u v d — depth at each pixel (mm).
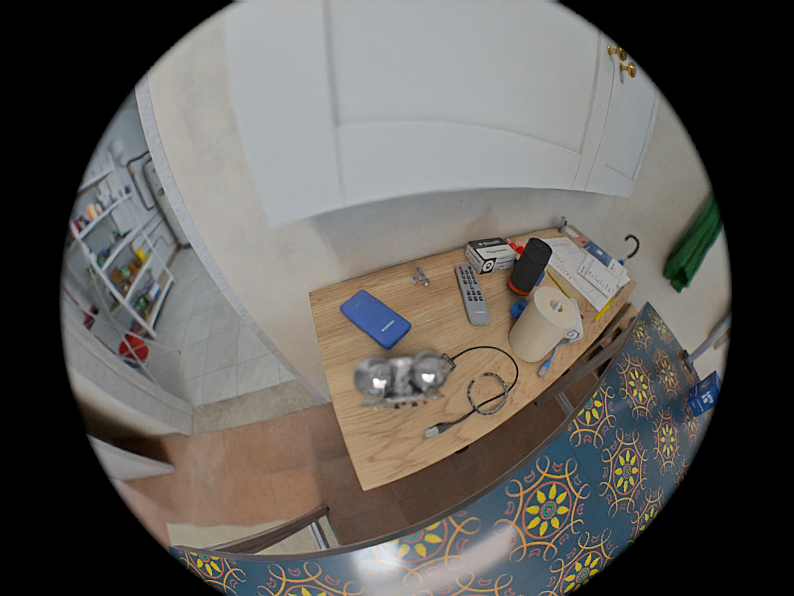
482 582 95
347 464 838
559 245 605
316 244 422
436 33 83
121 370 425
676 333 541
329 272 487
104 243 747
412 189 187
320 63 82
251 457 799
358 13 59
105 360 333
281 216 155
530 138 179
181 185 208
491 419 289
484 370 346
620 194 370
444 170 183
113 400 331
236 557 98
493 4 54
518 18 64
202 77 110
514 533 138
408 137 148
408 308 440
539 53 97
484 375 336
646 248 691
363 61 94
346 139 133
